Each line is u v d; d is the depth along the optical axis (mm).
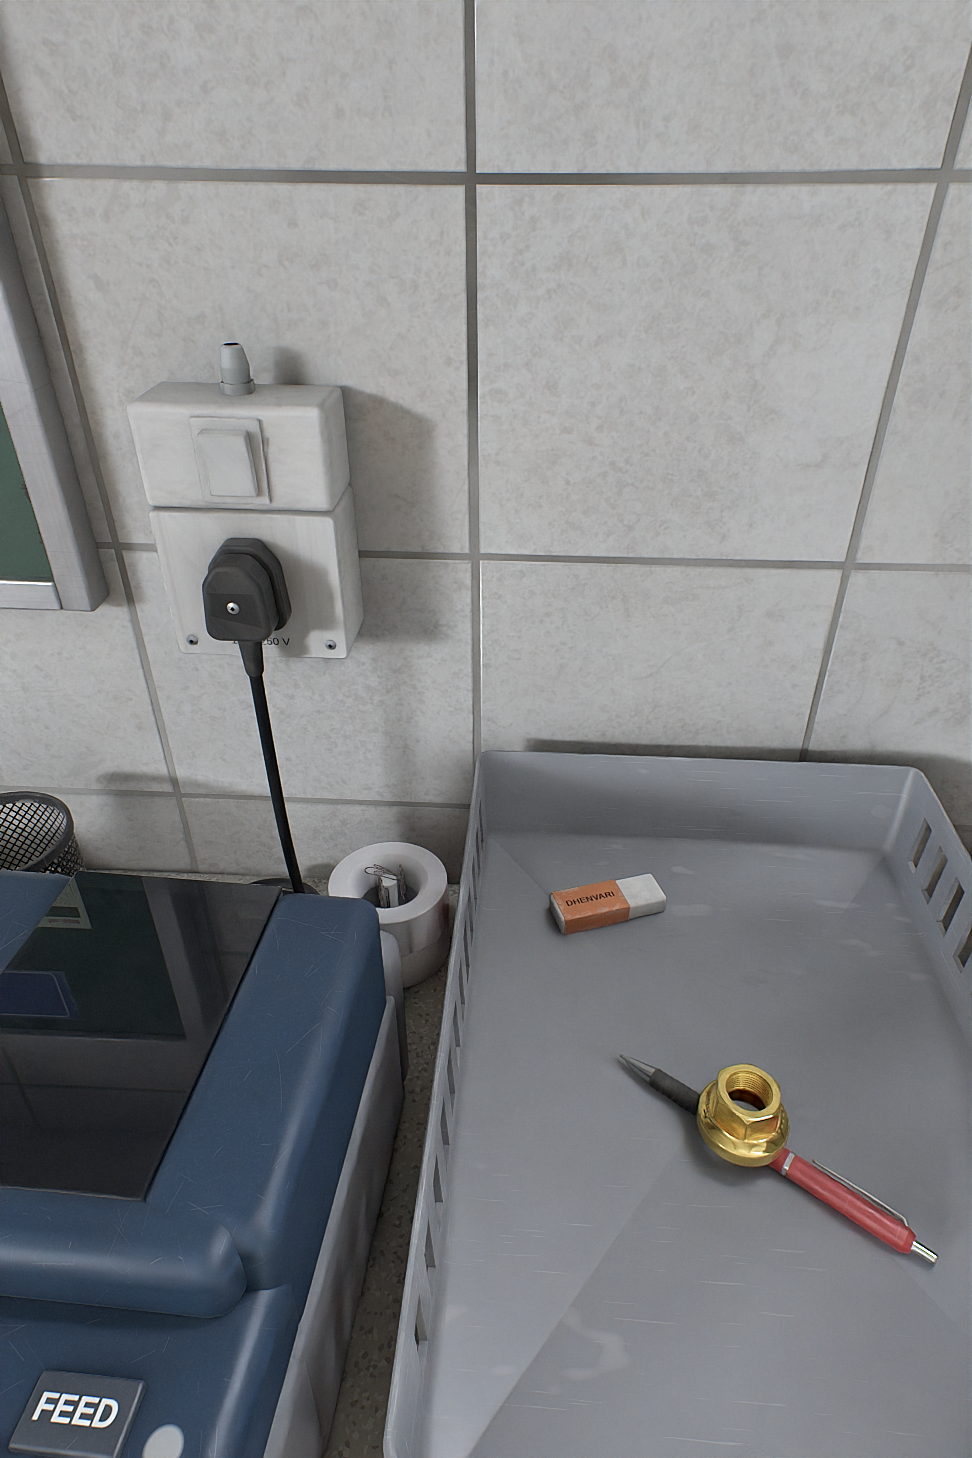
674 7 367
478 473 475
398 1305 410
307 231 417
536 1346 335
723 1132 381
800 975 477
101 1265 268
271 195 410
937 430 448
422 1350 321
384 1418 376
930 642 511
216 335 444
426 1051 518
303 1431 320
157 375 457
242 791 601
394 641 531
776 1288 351
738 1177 387
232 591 434
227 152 403
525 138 393
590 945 493
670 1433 314
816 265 412
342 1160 349
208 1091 310
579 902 503
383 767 583
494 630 523
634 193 401
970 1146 399
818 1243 365
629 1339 337
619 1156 394
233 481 429
